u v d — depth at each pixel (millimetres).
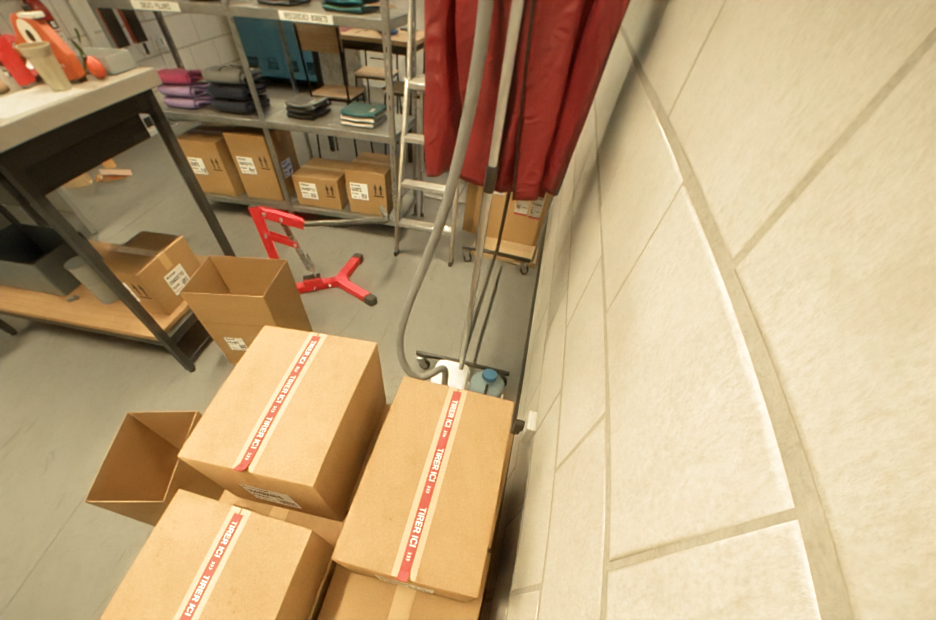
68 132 786
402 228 2128
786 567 151
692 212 310
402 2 2658
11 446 1239
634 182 510
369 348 693
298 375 649
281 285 1236
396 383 1503
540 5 542
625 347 416
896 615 105
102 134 905
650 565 265
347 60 3080
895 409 119
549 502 618
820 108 178
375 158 1849
